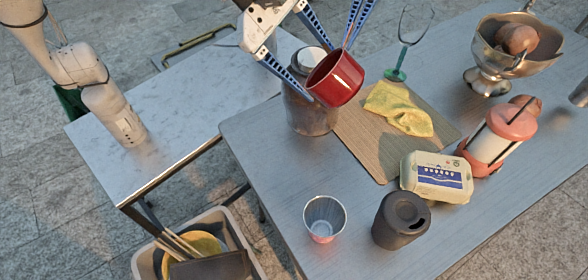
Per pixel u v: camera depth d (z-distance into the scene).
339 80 0.463
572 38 0.997
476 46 0.779
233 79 1.075
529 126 0.583
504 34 0.798
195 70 1.105
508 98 0.856
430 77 0.908
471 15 1.080
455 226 0.653
